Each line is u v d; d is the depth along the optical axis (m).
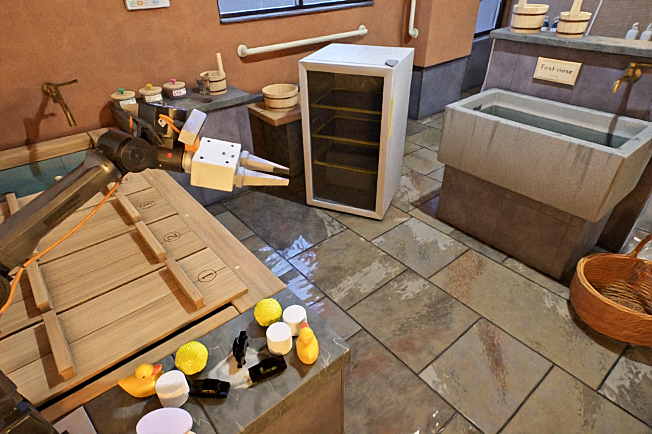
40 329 0.961
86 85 2.016
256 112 2.493
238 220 2.269
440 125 3.434
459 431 1.258
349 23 2.913
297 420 0.920
